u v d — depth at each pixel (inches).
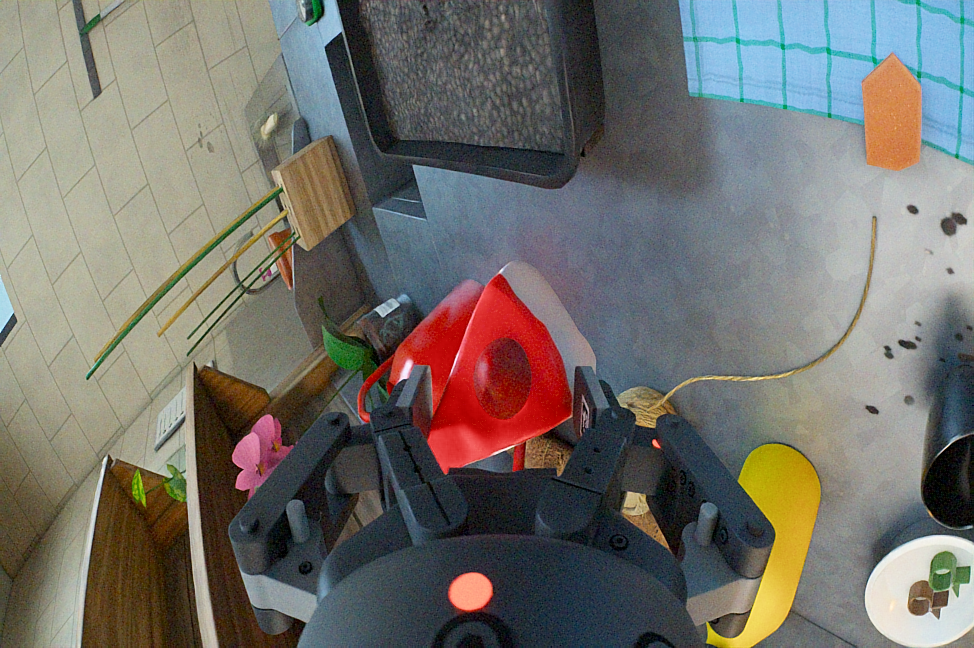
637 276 12.49
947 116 3.55
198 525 14.39
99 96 35.58
